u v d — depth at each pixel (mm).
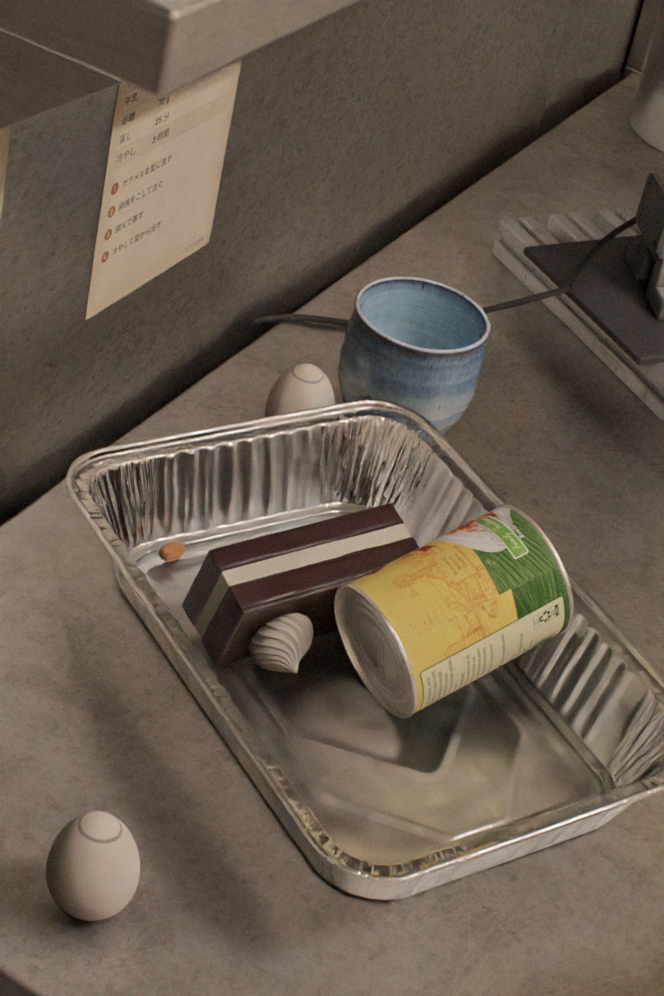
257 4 589
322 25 1155
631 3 1708
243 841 899
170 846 887
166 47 554
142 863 875
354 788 942
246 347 1244
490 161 1558
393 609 942
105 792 906
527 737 996
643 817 964
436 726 989
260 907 868
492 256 1409
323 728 972
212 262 1174
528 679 1032
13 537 1044
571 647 1010
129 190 1034
